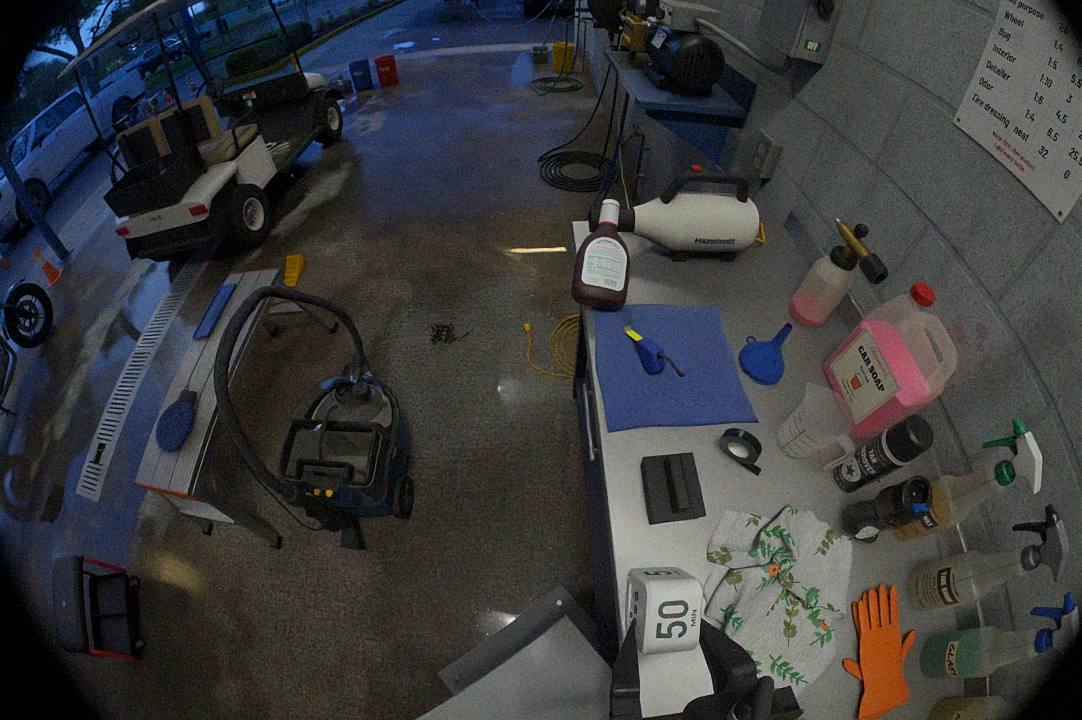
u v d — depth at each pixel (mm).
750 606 449
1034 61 225
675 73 1083
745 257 927
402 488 1285
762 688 100
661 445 628
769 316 807
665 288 850
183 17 3540
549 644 576
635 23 1241
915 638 386
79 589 635
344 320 1306
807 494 566
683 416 657
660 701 391
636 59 1470
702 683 403
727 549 504
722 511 557
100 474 1247
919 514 392
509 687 526
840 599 445
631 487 585
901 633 398
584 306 814
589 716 495
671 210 814
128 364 1691
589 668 549
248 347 1260
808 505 554
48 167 3416
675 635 250
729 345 756
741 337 769
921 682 334
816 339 769
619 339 759
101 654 559
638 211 841
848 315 782
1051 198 276
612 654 933
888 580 459
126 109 5389
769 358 677
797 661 401
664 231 834
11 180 1442
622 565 512
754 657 416
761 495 570
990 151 372
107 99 4635
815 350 751
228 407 696
